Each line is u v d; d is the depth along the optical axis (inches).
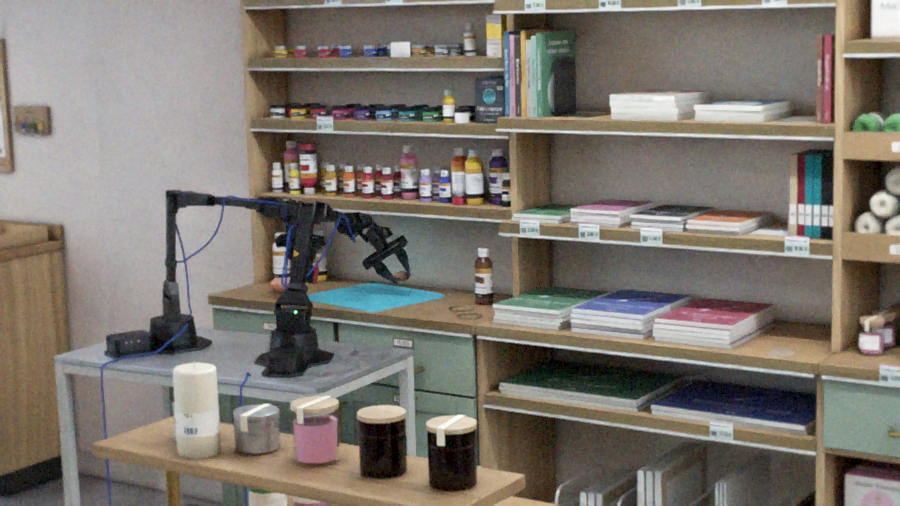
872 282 153.91
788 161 159.15
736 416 150.97
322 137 193.05
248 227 202.69
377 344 172.55
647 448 173.67
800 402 155.43
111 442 98.13
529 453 175.49
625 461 175.53
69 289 223.99
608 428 176.13
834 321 146.91
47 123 220.43
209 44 201.66
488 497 85.78
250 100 188.97
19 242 218.08
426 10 181.41
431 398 169.25
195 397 93.33
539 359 175.98
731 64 161.04
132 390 219.78
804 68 156.68
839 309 146.45
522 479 88.84
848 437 142.99
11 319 216.30
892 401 140.09
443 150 183.08
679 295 164.37
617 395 159.08
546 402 162.08
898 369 139.10
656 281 169.83
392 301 177.85
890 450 140.90
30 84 222.02
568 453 179.69
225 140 202.63
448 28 180.07
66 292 224.45
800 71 156.97
